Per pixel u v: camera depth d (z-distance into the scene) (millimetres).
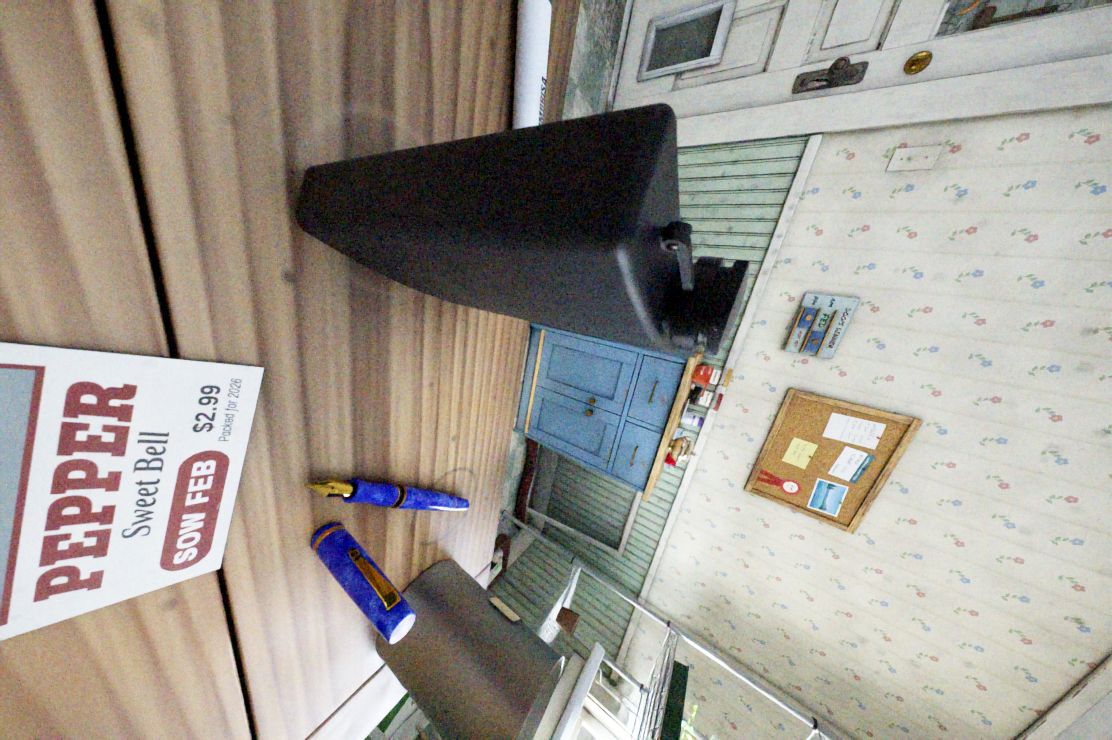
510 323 219
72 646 91
